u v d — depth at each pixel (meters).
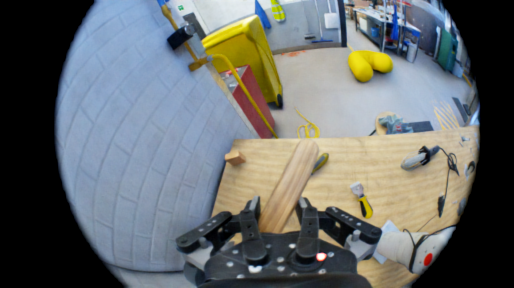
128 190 0.201
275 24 2.573
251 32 1.002
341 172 0.423
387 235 0.186
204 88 0.552
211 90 0.598
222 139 0.673
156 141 0.330
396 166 0.335
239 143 0.660
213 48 1.252
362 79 1.694
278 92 2.017
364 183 0.364
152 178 0.296
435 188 0.166
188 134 0.467
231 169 0.582
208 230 0.068
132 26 0.171
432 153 0.225
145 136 0.292
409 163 0.277
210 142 0.586
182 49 0.408
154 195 0.287
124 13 0.112
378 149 0.408
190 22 2.184
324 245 0.051
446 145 0.198
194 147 0.492
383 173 0.349
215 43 1.097
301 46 2.941
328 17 2.055
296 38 2.787
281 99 1.985
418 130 0.959
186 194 0.418
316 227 0.065
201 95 0.536
